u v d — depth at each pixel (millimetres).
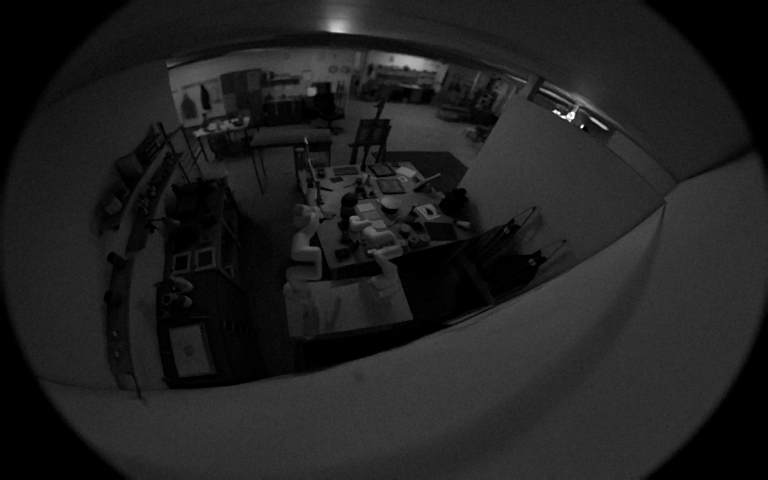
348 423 116
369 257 1725
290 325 1366
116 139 722
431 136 5509
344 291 1608
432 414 99
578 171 1067
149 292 1081
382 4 271
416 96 7287
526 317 344
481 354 224
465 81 7551
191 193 1712
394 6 281
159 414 123
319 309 1477
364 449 69
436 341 687
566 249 1297
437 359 312
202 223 1741
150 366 737
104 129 555
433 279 2674
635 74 126
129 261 811
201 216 1787
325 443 82
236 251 2248
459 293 2604
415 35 849
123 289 704
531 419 56
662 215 381
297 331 1349
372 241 1272
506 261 1784
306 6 285
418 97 7354
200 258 1516
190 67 2418
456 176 4303
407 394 164
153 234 1307
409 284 2576
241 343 1395
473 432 61
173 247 1477
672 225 201
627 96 273
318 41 2100
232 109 3773
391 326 2009
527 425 53
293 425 125
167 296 1184
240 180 3216
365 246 1784
